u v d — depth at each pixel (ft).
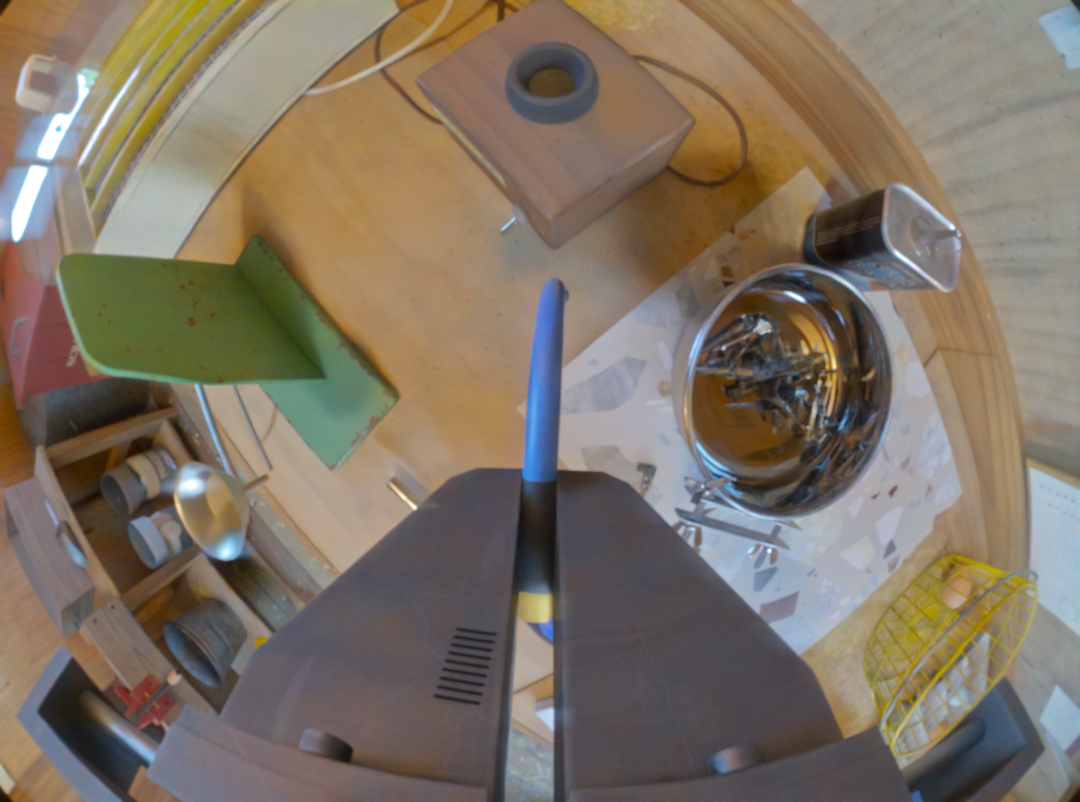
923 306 0.908
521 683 1.182
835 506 1.023
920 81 0.443
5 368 2.141
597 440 1.021
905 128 0.590
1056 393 0.498
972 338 0.752
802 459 0.983
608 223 0.946
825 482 0.860
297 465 1.088
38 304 1.484
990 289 0.630
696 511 0.861
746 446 1.003
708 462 0.994
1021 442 0.692
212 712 2.166
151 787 1.475
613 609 0.190
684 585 0.204
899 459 0.990
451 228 0.964
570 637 0.173
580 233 0.953
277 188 0.957
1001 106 0.284
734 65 0.841
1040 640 0.667
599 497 0.282
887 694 1.183
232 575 4.580
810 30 0.566
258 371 0.774
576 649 0.167
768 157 0.888
